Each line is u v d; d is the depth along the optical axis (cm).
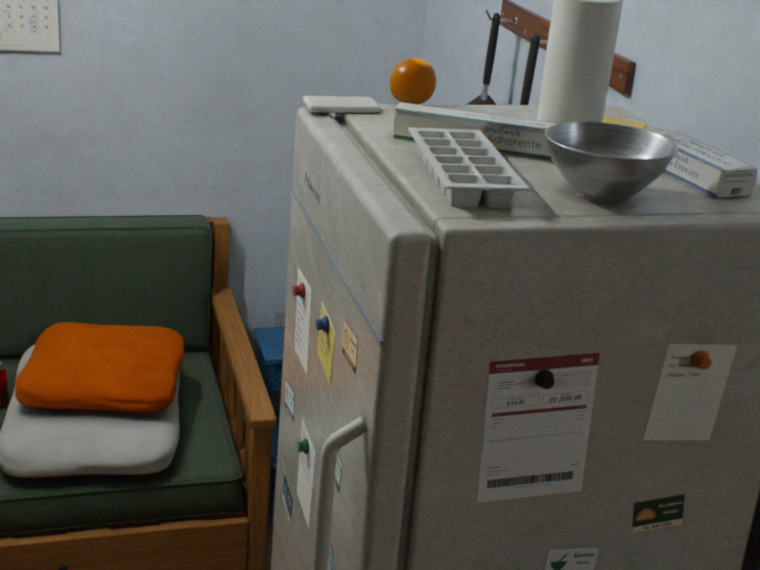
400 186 149.5
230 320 310.9
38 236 302.5
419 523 148.5
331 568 165.7
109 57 305.9
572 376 145.3
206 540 272.6
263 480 272.5
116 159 317.2
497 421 145.1
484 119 163.3
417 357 138.8
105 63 306.2
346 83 325.4
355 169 152.7
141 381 271.1
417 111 164.6
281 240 339.6
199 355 327.0
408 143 165.0
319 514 148.0
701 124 187.1
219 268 329.7
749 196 153.6
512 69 263.1
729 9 178.9
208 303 323.5
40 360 276.5
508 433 146.3
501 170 147.2
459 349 139.4
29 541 261.0
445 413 142.7
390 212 137.9
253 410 266.9
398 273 133.1
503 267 136.4
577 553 157.3
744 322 148.9
